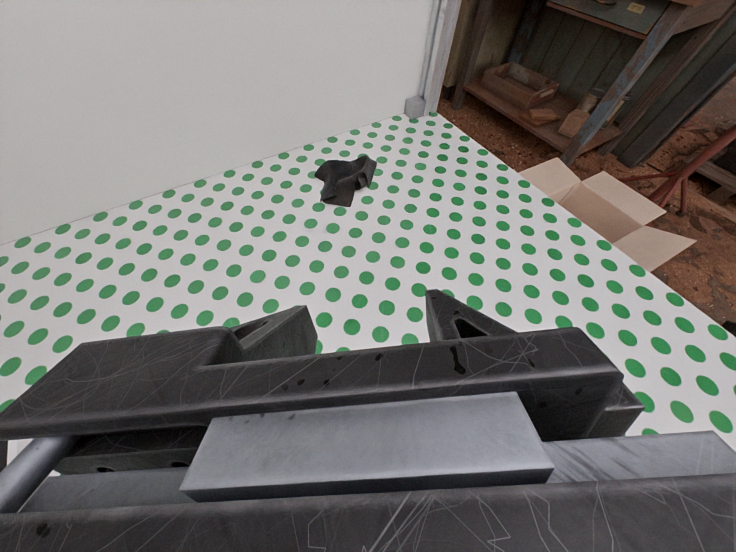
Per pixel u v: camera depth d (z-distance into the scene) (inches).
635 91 61.69
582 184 47.28
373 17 19.69
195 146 20.11
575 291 16.83
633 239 39.78
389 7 19.73
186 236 19.04
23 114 14.66
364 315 15.96
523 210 20.45
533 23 71.60
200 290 16.80
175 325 15.60
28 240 18.81
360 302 16.40
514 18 73.34
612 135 62.99
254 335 2.45
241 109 19.82
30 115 14.82
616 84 48.14
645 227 41.35
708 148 46.21
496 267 17.75
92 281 17.11
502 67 74.59
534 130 64.00
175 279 17.20
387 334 15.35
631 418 2.00
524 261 18.00
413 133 25.66
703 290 50.06
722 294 49.63
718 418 13.19
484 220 19.91
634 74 45.68
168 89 16.92
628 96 58.67
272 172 22.65
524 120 66.01
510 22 73.65
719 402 13.56
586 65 67.17
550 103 70.41
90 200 19.29
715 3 42.45
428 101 26.06
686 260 53.58
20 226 18.35
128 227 19.46
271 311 16.07
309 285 17.00
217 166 22.04
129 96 16.26
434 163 23.33
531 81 73.47
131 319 15.78
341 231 19.32
